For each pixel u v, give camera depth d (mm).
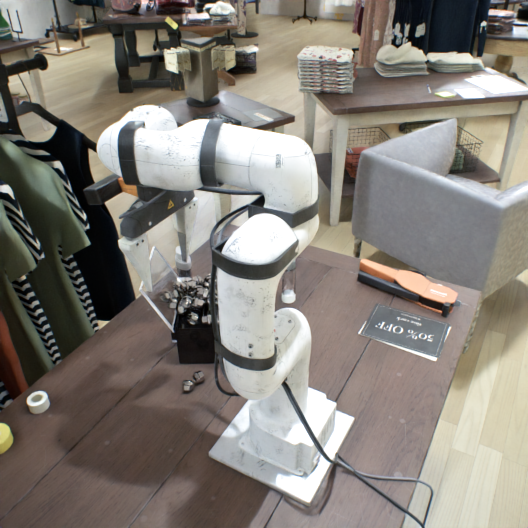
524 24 4670
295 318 826
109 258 1486
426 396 1071
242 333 686
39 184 1221
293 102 5279
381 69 3293
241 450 956
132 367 1147
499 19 4340
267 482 903
